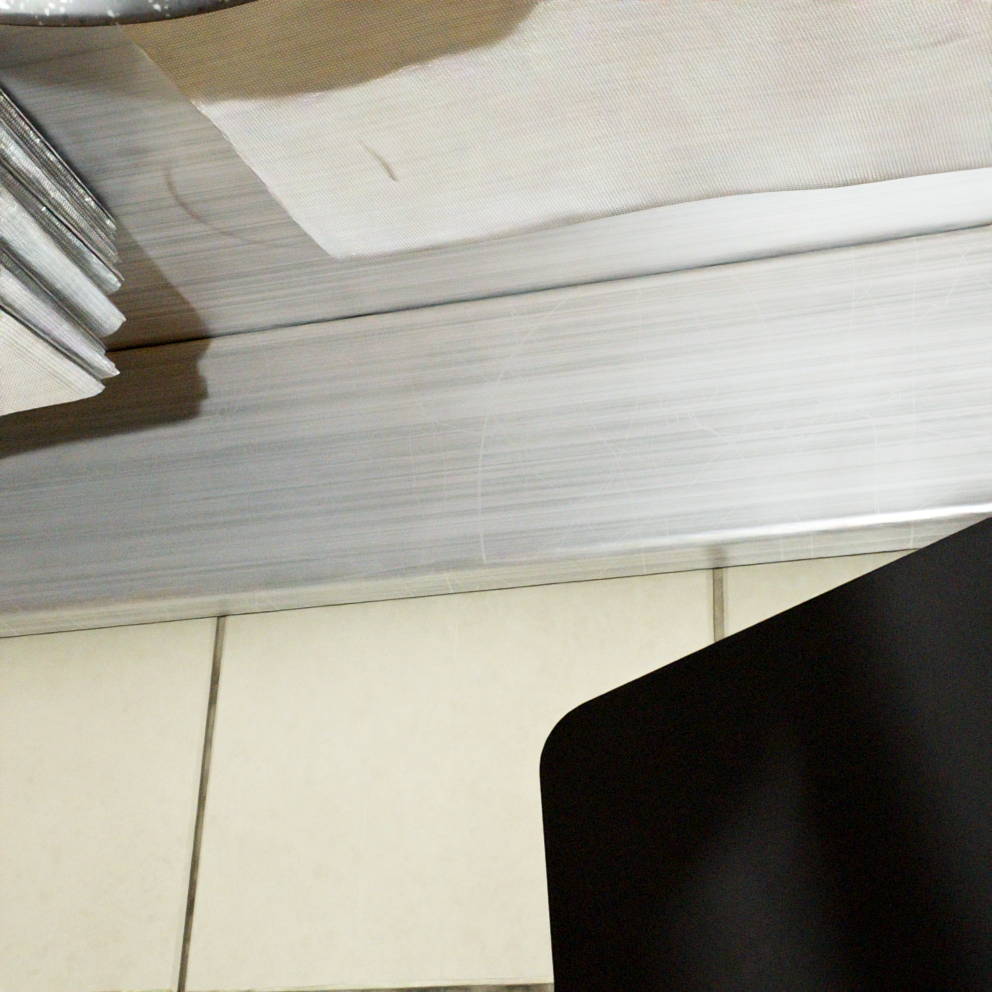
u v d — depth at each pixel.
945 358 0.507
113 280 0.514
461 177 0.507
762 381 0.521
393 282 0.559
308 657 0.557
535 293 0.559
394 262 0.549
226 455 0.567
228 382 0.579
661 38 0.452
